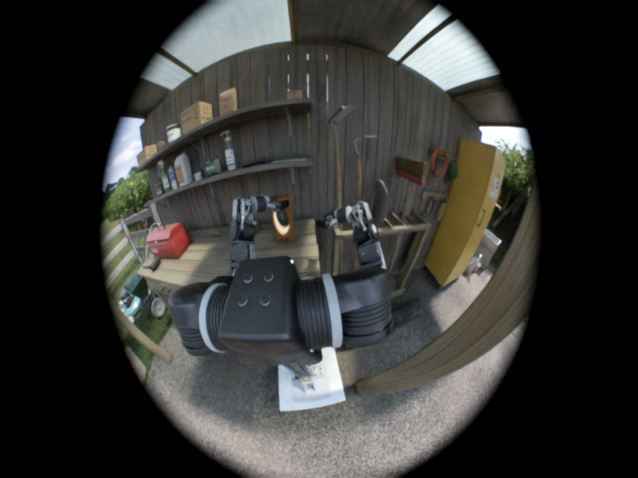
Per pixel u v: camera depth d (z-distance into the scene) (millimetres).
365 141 835
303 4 235
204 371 606
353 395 653
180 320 98
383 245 1325
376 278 154
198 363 636
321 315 140
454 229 1071
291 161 689
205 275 551
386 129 798
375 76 606
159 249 538
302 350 120
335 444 354
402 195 1073
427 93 632
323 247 1228
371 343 135
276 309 118
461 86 455
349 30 419
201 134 555
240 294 122
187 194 787
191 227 933
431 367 174
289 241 809
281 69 545
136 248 1190
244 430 348
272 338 96
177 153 609
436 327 941
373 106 715
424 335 922
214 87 489
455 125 743
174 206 795
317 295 156
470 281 1238
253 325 102
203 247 743
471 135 769
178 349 629
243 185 872
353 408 569
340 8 261
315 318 139
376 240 396
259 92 596
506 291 56
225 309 109
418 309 1049
